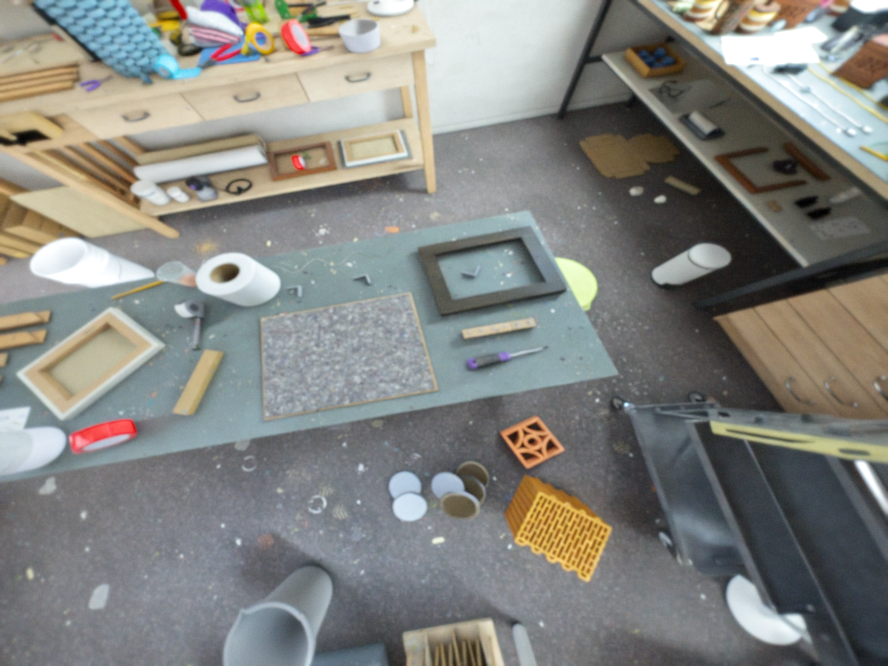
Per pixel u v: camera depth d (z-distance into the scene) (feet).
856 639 2.094
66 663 3.596
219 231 6.259
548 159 6.408
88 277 4.880
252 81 3.602
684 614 3.375
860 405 3.265
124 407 2.217
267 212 6.380
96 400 2.255
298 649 3.080
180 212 6.572
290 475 4.257
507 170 6.365
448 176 6.421
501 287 2.394
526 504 3.483
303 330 2.335
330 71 3.641
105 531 4.140
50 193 5.322
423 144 4.968
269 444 4.450
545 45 5.501
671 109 4.831
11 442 1.866
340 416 2.076
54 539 4.146
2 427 2.221
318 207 6.330
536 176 6.235
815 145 2.963
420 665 3.320
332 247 2.683
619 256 5.315
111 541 4.085
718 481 2.840
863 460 1.577
